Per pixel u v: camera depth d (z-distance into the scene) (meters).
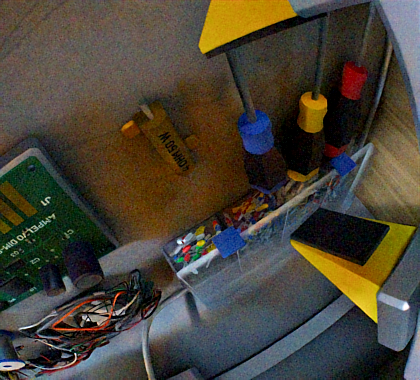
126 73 0.130
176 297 0.392
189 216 0.263
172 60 0.138
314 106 0.200
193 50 0.140
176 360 0.374
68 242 0.172
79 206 0.158
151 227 0.243
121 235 0.228
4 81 0.095
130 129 0.153
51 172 0.130
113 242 0.202
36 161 0.118
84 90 0.124
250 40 0.061
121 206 0.202
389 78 0.256
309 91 0.218
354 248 0.080
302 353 0.352
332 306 0.364
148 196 0.210
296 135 0.229
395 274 0.064
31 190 0.127
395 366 0.265
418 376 0.051
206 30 0.068
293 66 0.187
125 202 0.201
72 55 0.108
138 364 0.375
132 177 0.187
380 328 0.068
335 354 0.340
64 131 0.134
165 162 0.194
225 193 0.266
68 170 0.153
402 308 0.055
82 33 0.102
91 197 0.179
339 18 0.169
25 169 0.117
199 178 0.228
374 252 0.076
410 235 0.073
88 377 0.367
